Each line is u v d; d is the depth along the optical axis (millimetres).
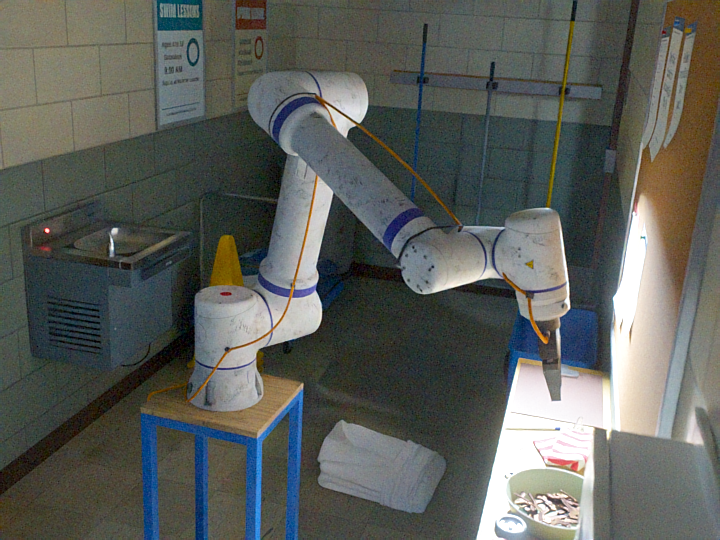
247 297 2009
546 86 4880
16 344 2980
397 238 1492
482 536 1543
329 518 2977
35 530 2823
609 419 2029
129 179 3575
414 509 3032
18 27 2766
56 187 3082
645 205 1775
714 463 756
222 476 3202
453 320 4980
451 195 5349
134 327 3094
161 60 3691
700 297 997
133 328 3087
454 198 5349
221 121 4401
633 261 1878
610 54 4834
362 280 5620
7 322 2915
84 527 2852
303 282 2049
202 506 2403
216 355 1992
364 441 3255
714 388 840
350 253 5272
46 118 2971
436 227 1492
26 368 3056
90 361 2990
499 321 5008
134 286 2866
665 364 1130
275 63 5041
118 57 3367
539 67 4966
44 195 3019
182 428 1999
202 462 2356
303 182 1907
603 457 813
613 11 4763
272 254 2033
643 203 1832
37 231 2936
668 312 1173
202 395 2019
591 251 5199
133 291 3050
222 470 3242
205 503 2412
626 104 3440
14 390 3006
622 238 2539
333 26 5246
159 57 3670
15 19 2747
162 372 4061
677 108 1426
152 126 3704
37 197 2981
